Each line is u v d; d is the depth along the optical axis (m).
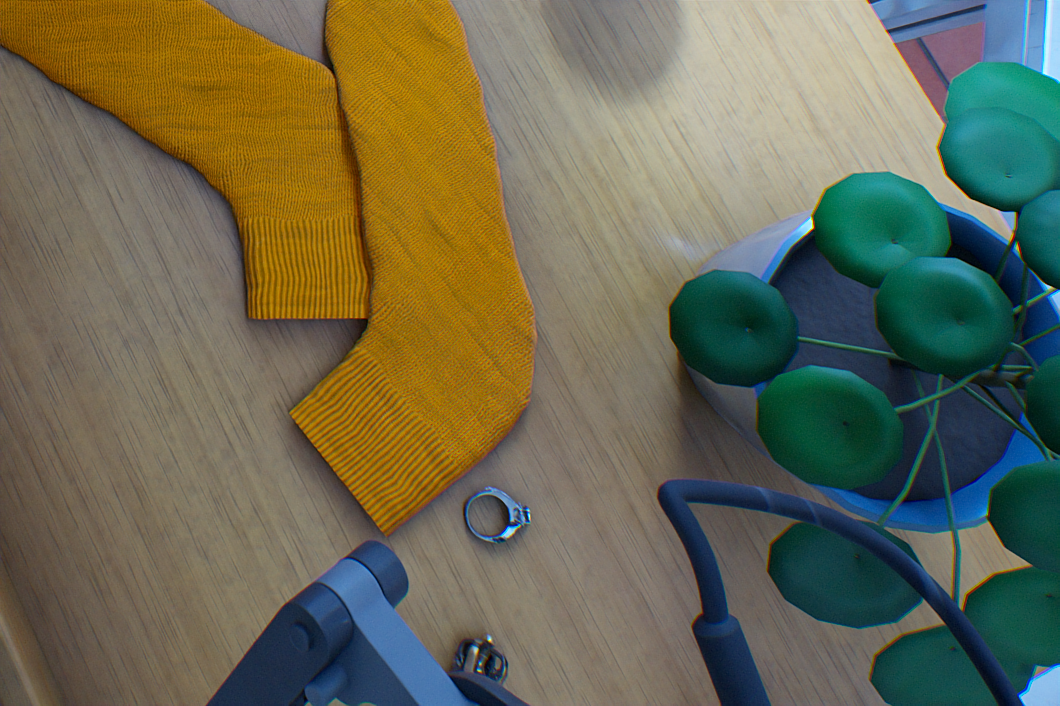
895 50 0.516
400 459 0.475
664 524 0.479
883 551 0.177
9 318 0.493
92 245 0.499
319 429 0.477
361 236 0.492
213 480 0.481
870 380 0.412
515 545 0.477
